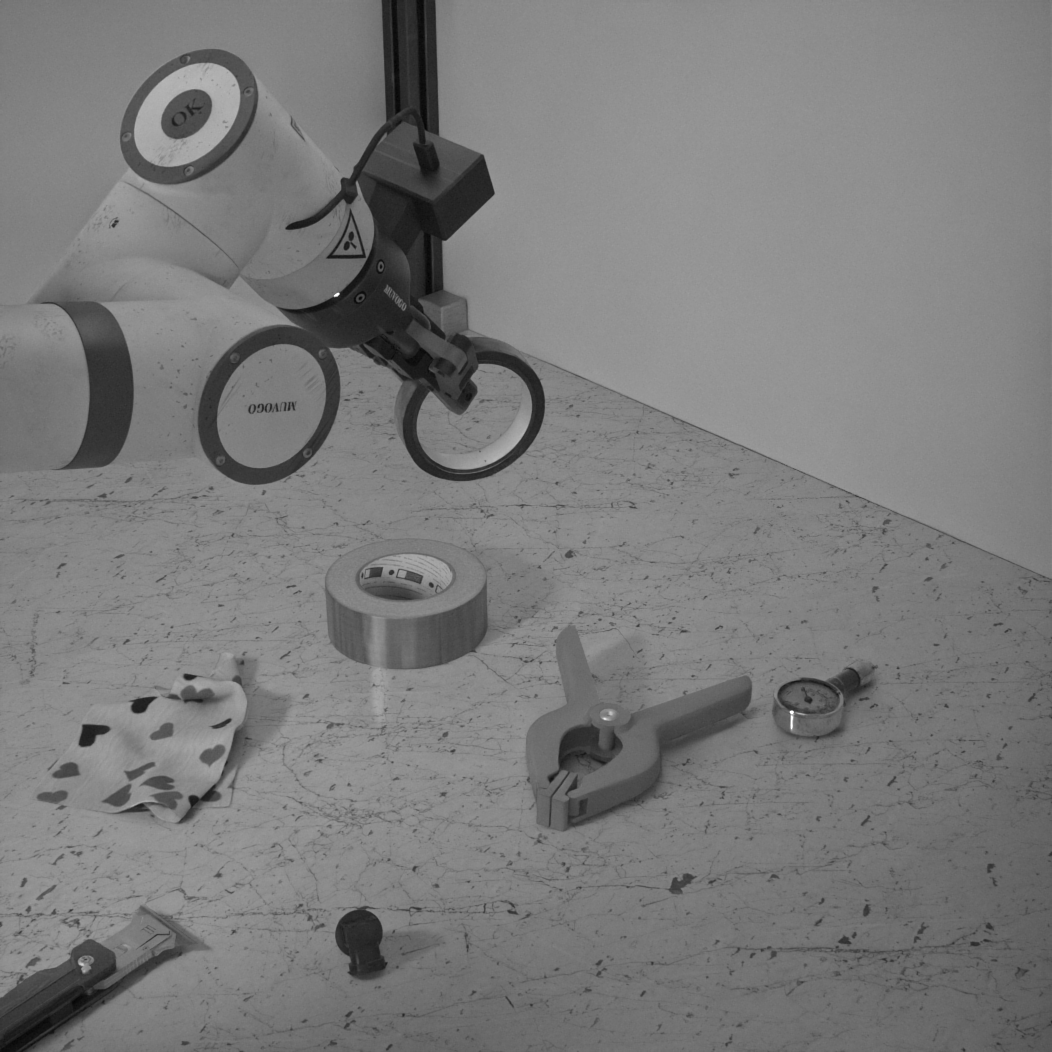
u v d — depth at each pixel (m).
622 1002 1.411
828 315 1.975
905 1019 1.393
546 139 2.178
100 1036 1.385
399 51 2.238
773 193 1.975
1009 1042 1.372
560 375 2.265
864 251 1.918
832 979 1.428
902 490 1.979
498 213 2.271
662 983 1.427
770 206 1.984
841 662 1.771
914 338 1.909
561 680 1.751
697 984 1.425
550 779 1.615
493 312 2.331
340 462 2.094
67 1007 1.391
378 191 1.269
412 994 1.419
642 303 2.154
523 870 1.534
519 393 2.227
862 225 1.910
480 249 2.312
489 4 2.173
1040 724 1.688
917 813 1.588
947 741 1.669
